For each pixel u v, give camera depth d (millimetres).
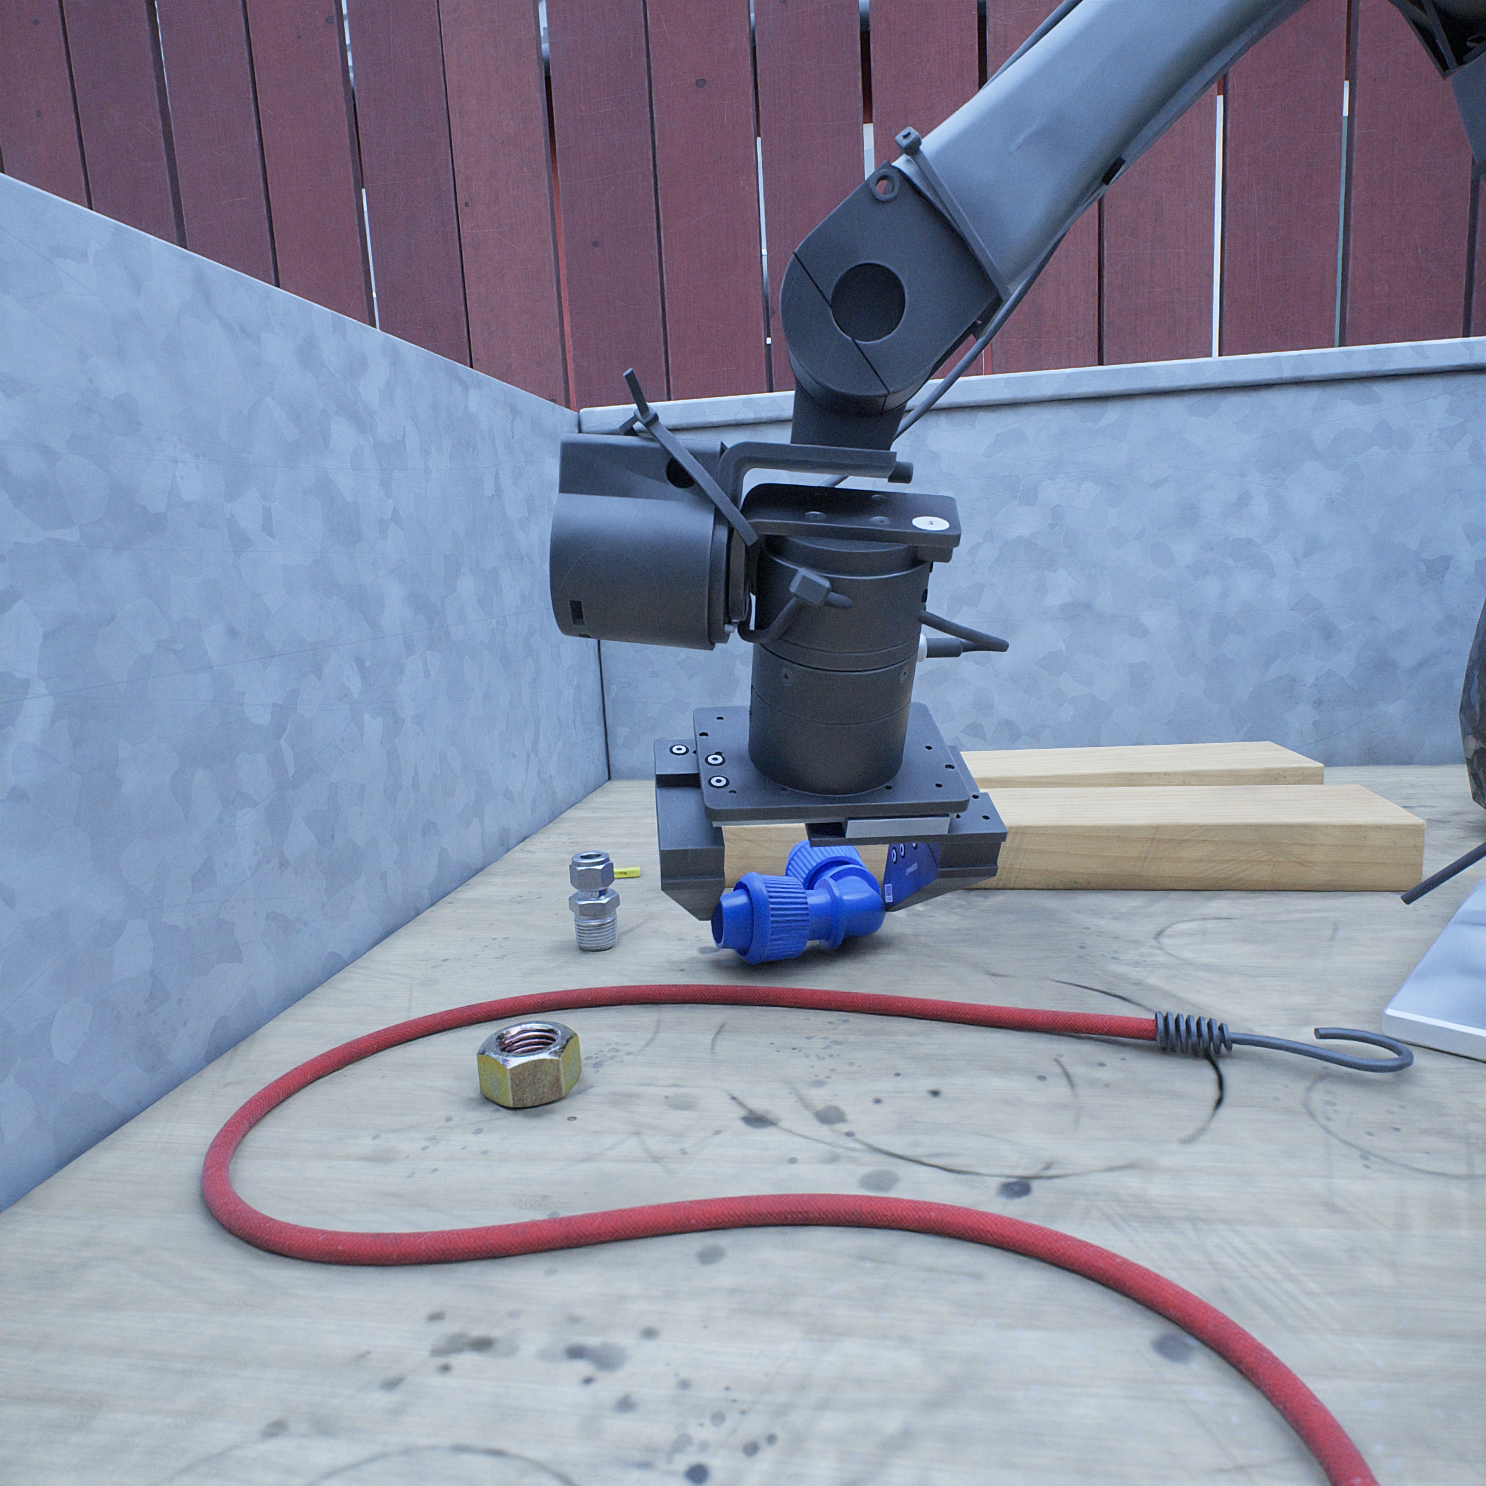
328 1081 385
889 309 337
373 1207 305
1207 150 1032
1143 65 307
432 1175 320
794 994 425
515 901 589
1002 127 313
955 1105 345
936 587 849
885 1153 319
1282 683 818
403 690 569
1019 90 311
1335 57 1000
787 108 1090
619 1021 423
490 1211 300
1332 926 484
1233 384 779
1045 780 677
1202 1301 238
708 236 1127
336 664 504
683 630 357
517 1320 255
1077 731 851
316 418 492
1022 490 824
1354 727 815
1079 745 853
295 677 471
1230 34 308
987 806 412
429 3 1130
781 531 343
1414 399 766
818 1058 383
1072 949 474
